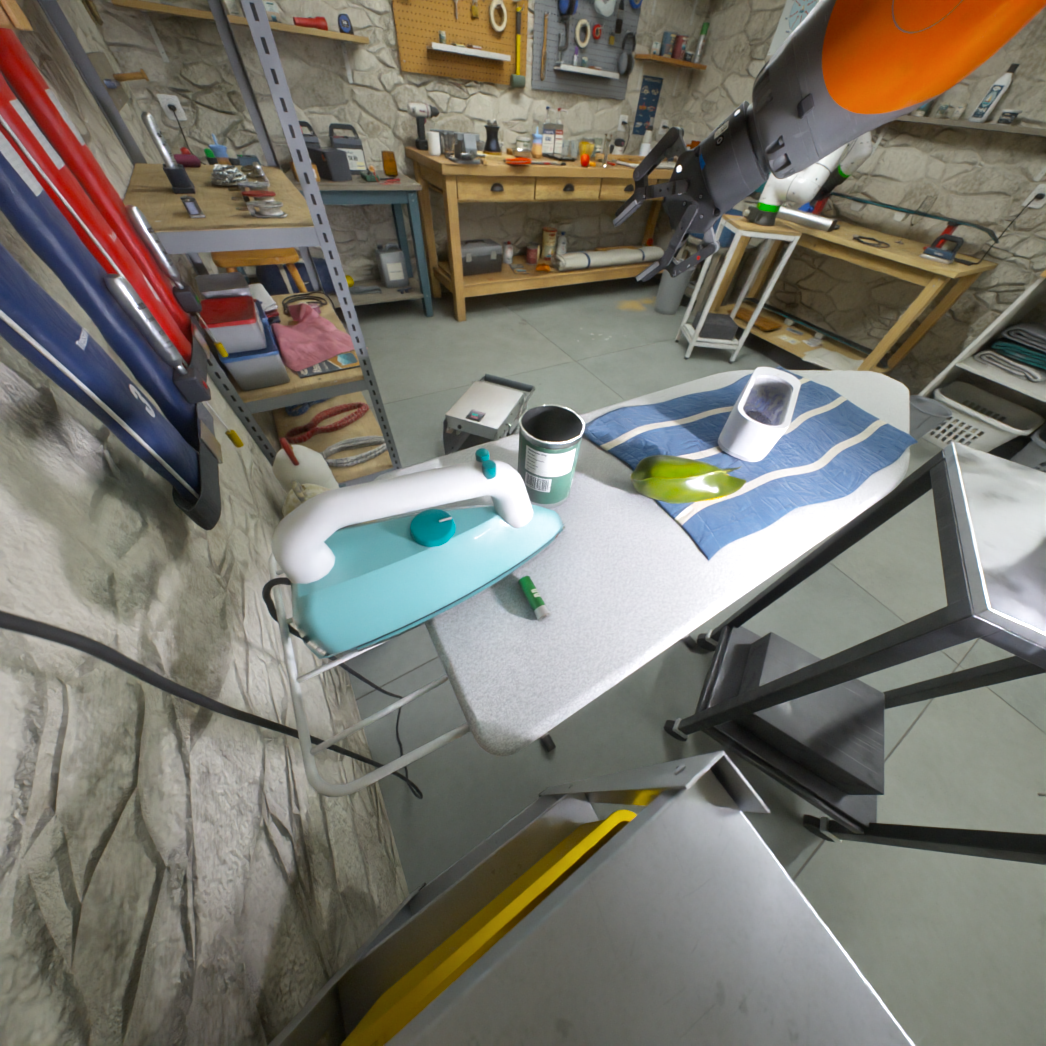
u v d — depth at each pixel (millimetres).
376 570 293
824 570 1540
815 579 1506
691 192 416
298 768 586
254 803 447
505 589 376
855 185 2426
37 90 541
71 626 313
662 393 660
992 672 743
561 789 664
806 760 847
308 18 1828
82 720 289
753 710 735
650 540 435
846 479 540
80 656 310
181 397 572
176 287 763
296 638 820
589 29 2431
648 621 367
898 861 942
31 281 334
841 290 2684
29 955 206
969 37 255
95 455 433
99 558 374
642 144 3006
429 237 2750
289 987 379
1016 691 1266
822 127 319
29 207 392
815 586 1483
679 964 169
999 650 1364
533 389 1909
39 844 231
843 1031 160
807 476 538
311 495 950
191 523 584
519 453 415
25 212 392
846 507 503
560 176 2432
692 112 3077
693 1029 157
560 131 2639
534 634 348
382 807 904
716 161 372
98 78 1069
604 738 1067
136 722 335
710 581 404
